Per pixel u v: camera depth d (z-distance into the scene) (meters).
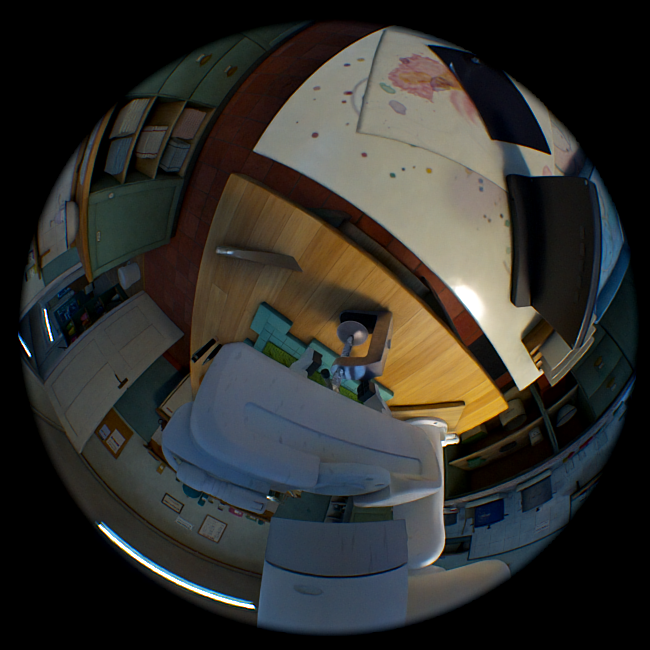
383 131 0.140
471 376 0.271
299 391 0.114
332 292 0.259
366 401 0.183
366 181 0.186
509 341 0.236
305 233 0.223
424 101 0.095
